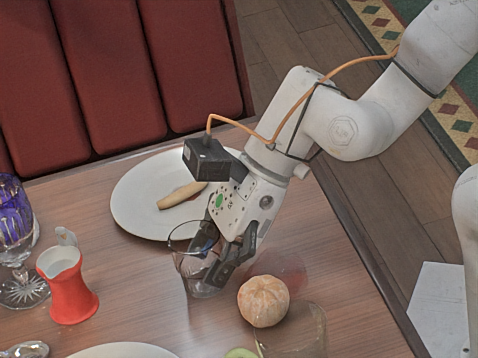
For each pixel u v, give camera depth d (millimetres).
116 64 2356
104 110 2397
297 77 1538
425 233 2822
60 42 2363
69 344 1608
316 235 1704
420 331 1686
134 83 2384
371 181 3014
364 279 1614
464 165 2995
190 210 1785
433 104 3228
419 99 1575
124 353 1553
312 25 3680
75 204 1858
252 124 1953
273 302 1537
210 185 1826
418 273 2717
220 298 1631
